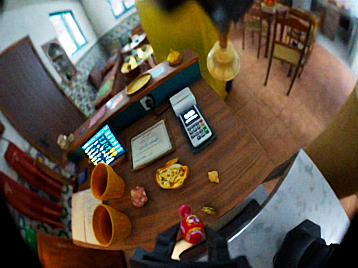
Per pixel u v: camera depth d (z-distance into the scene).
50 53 1.003
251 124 1.112
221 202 0.284
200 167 0.380
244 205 0.604
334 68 0.779
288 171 0.233
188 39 0.799
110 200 0.372
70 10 1.595
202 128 0.432
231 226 0.491
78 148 0.526
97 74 2.285
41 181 0.340
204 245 0.459
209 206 0.288
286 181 0.215
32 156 0.346
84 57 2.007
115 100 0.591
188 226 0.138
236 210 0.606
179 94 0.544
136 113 0.605
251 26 1.546
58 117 0.927
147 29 1.069
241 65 1.706
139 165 0.440
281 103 1.078
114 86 2.016
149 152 0.467
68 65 1.449
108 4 2.663
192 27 0.700
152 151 0.466
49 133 0.695
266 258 0.102
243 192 0.276
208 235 0.117
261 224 0.180
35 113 0.531
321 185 0.122
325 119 0.630
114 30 3.243
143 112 0.623
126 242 0.244
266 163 0.296
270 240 0.134
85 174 0.481
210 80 0.939
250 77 1.497
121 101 0.561
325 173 0.231
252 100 1.276
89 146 0.426
